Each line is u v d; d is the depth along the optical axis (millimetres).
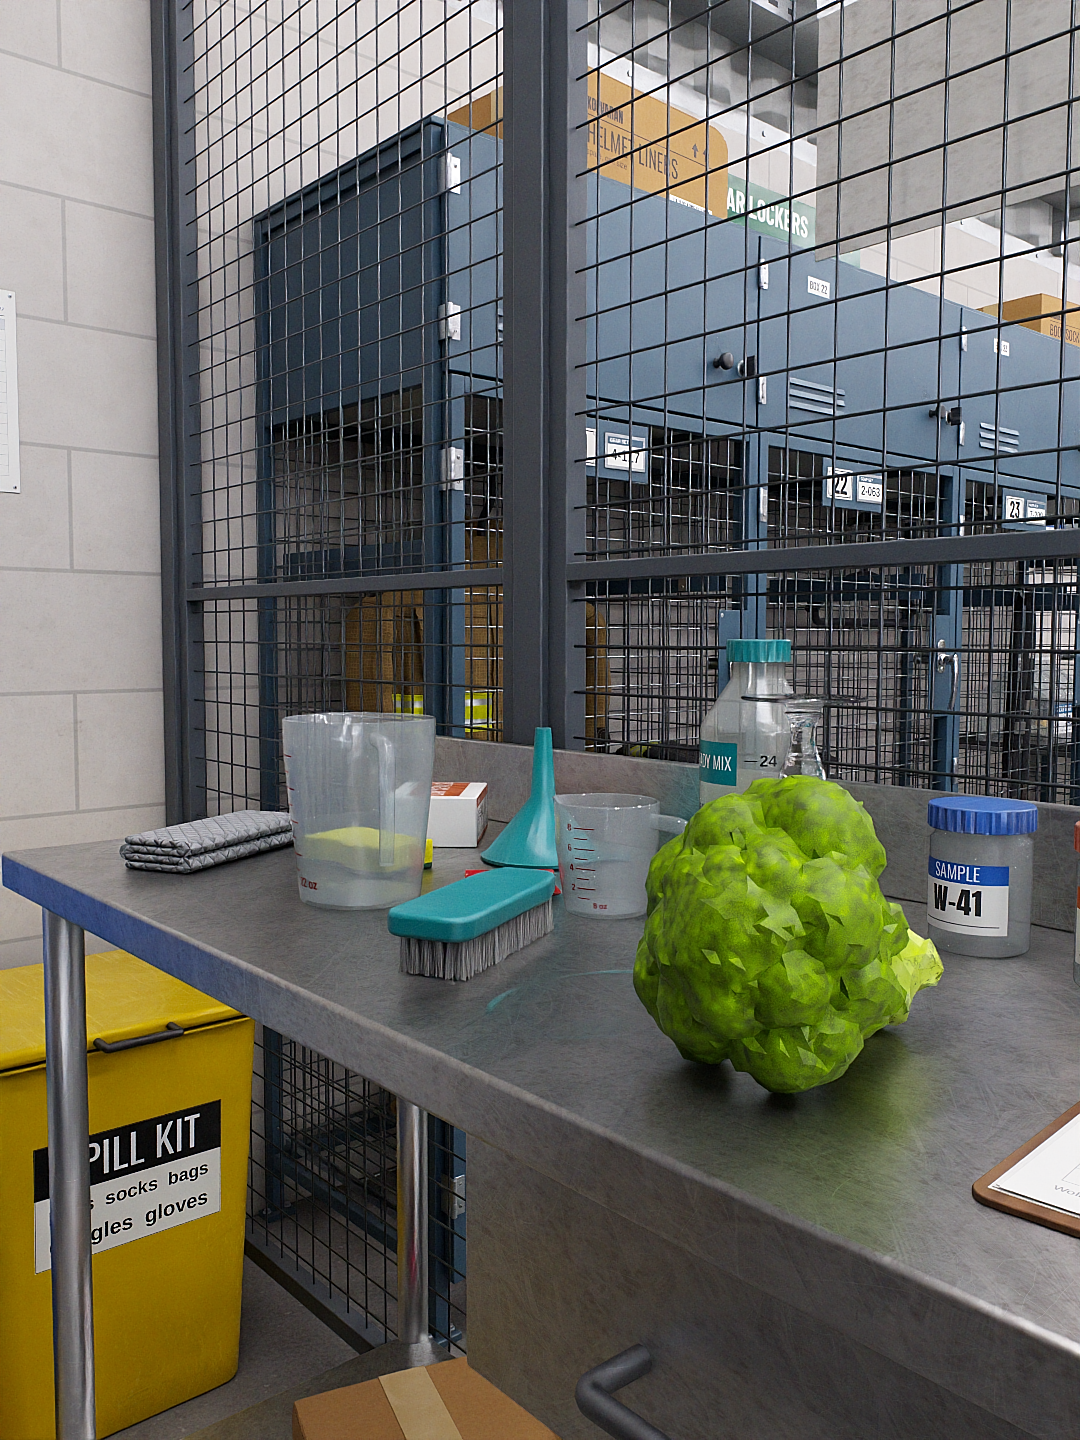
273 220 2076
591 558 2724
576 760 1223
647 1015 650
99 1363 1598
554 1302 546
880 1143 486
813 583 2958
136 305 1999
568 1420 542
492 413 2117
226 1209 1704
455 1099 579
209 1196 1683
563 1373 543
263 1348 1822
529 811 1087
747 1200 440
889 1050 596
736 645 925
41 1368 1546
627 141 2125
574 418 1259
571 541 1265
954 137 937
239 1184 1716
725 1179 454
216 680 1952
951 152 939
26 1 1860
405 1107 1410
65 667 1952
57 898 1017
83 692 1973
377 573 1891
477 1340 594
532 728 1299
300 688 2093
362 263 1881
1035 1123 507
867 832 527
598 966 746
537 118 1252
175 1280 1661
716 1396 471
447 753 1396
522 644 1307
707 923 515
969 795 892
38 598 1918
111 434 1982
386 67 2297
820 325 2303
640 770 1152
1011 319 3331
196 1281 1683
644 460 1992
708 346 2093
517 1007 663
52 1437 1565
